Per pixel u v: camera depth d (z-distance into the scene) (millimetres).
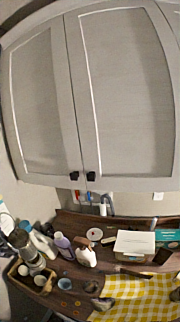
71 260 524
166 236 472
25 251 251
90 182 412
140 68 243
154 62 221
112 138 343
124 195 762
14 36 266
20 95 388
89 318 180
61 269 465
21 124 433
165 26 140
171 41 162
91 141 359
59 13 198
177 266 327
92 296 302
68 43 258
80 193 868
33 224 666
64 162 427
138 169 349
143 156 331
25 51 308
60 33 246
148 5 108
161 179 326
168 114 264
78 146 378
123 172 369
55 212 922
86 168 397
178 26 118
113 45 235
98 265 479
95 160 376
